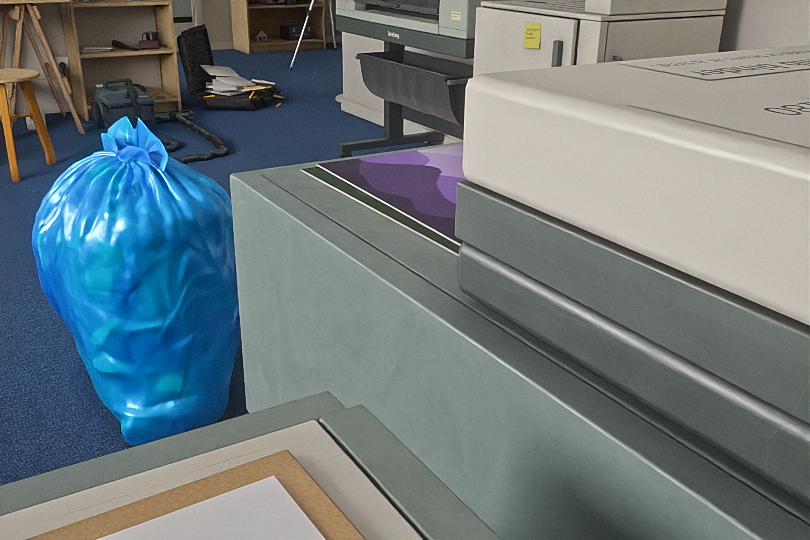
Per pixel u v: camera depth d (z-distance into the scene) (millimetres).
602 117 262
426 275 386
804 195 205
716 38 2578
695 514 238
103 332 1713
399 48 3883
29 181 3626
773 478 231
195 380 1770
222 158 4034
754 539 221
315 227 447
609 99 273
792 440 222
